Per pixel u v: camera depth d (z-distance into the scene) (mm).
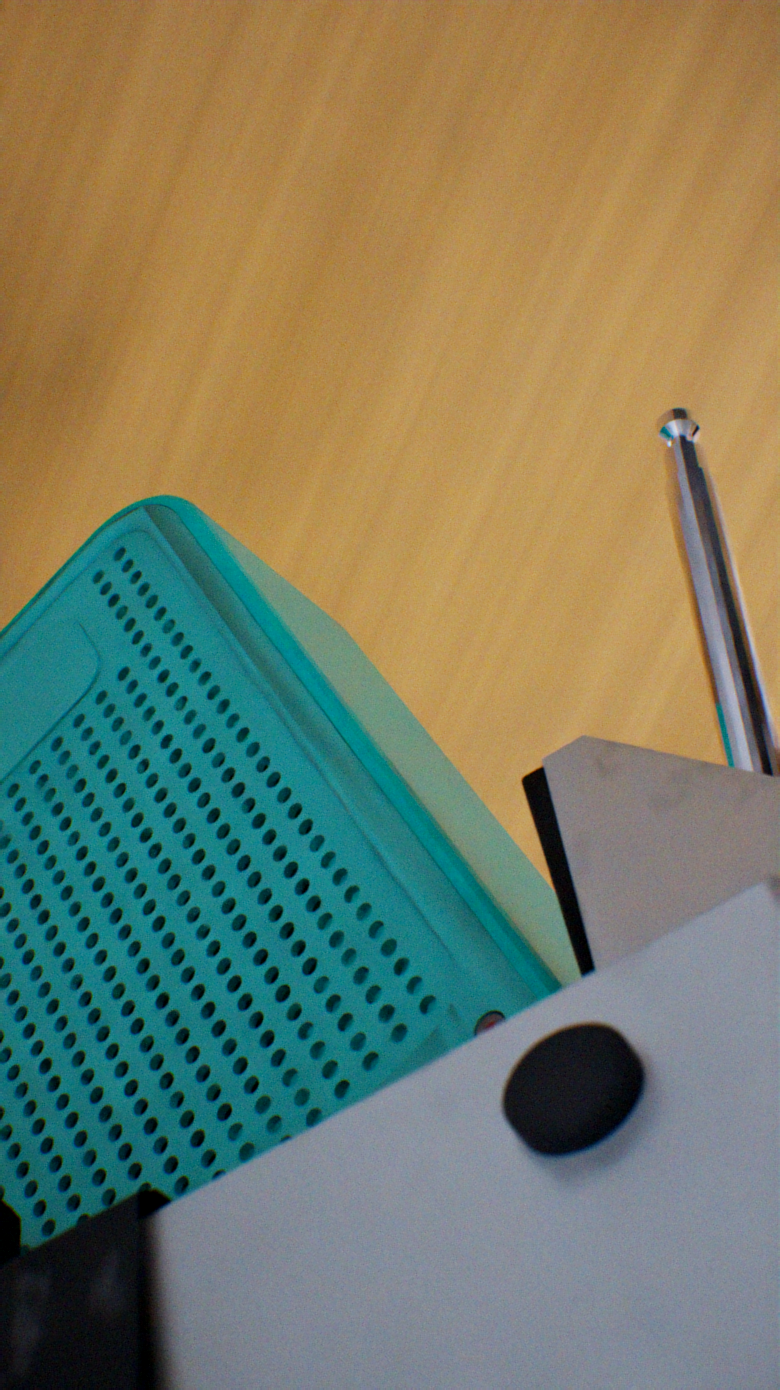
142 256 252
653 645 265
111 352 257
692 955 100
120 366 257
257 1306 98
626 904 135
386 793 176
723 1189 89
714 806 138
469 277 250
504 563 263
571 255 248
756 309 249
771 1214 86
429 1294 93
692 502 209
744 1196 88
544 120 243
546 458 257
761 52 238
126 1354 98
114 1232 105
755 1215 87
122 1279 102
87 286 254
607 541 261
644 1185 91
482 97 243
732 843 134
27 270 254
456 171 246
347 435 258
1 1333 104
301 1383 93
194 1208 105
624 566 262
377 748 180
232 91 244
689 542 207
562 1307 88
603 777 149
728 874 131
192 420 259
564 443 257
